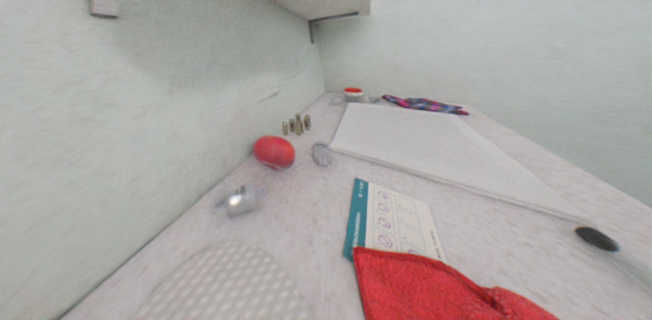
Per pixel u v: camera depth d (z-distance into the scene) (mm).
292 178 225
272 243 148
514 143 278
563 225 150
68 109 129
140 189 158
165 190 175
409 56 579
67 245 119
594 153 377
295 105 471
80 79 136
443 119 370
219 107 249
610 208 163
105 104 147
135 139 161
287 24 507
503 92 456
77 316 111
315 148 265
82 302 117
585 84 387
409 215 165
